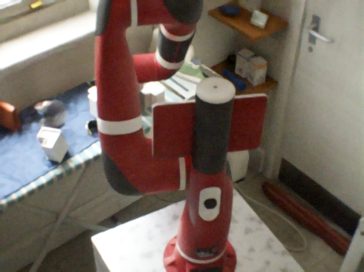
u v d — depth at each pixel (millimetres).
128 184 1289
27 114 1940
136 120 1261
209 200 1271
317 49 2291
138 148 1278
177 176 1294
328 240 2593
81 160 1776
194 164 1232
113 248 1544
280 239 2652
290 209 2720
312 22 2241
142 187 1297
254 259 1522
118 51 1187
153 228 1600
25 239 2426
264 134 2840
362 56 2115
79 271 2498
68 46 1982
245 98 1166
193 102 1151
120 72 1204
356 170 2416
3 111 1829
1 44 1916
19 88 1957
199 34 2469
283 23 2345
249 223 1619
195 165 1229
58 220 2115
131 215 2754
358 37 2089
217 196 1276
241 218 1633
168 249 1533
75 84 2133
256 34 2270
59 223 2117
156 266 1501
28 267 2505
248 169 3008
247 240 1572
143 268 1495
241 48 2685
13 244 2398
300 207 2704
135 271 1488
